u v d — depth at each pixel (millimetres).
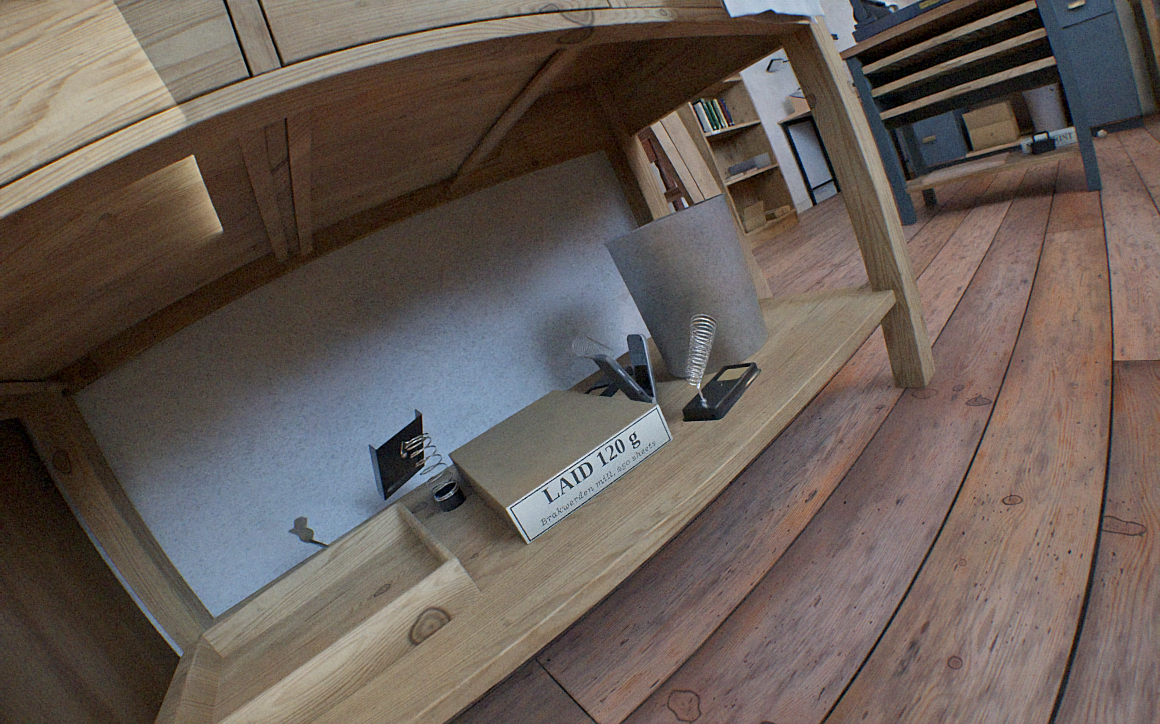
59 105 165
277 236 533
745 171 2842
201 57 210
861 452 661
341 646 347
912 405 696
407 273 832
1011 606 328
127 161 198
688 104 2558
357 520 779
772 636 449
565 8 351
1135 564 276
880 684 339
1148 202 849
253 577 673
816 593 473
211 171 309
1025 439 494
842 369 925
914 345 702
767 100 3444
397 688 338
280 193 430
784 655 420
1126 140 1488
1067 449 436
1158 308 522
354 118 376
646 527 427
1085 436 433
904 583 423
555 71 472
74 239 248
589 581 387
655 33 436
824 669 383
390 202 765
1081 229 930
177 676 462
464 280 891
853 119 606
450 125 520
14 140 152
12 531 354
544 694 497
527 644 353
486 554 498
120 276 355
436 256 861
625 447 535
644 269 677
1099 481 371
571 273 1015
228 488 660
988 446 524
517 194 947
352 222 732
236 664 440
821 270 1702
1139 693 197
